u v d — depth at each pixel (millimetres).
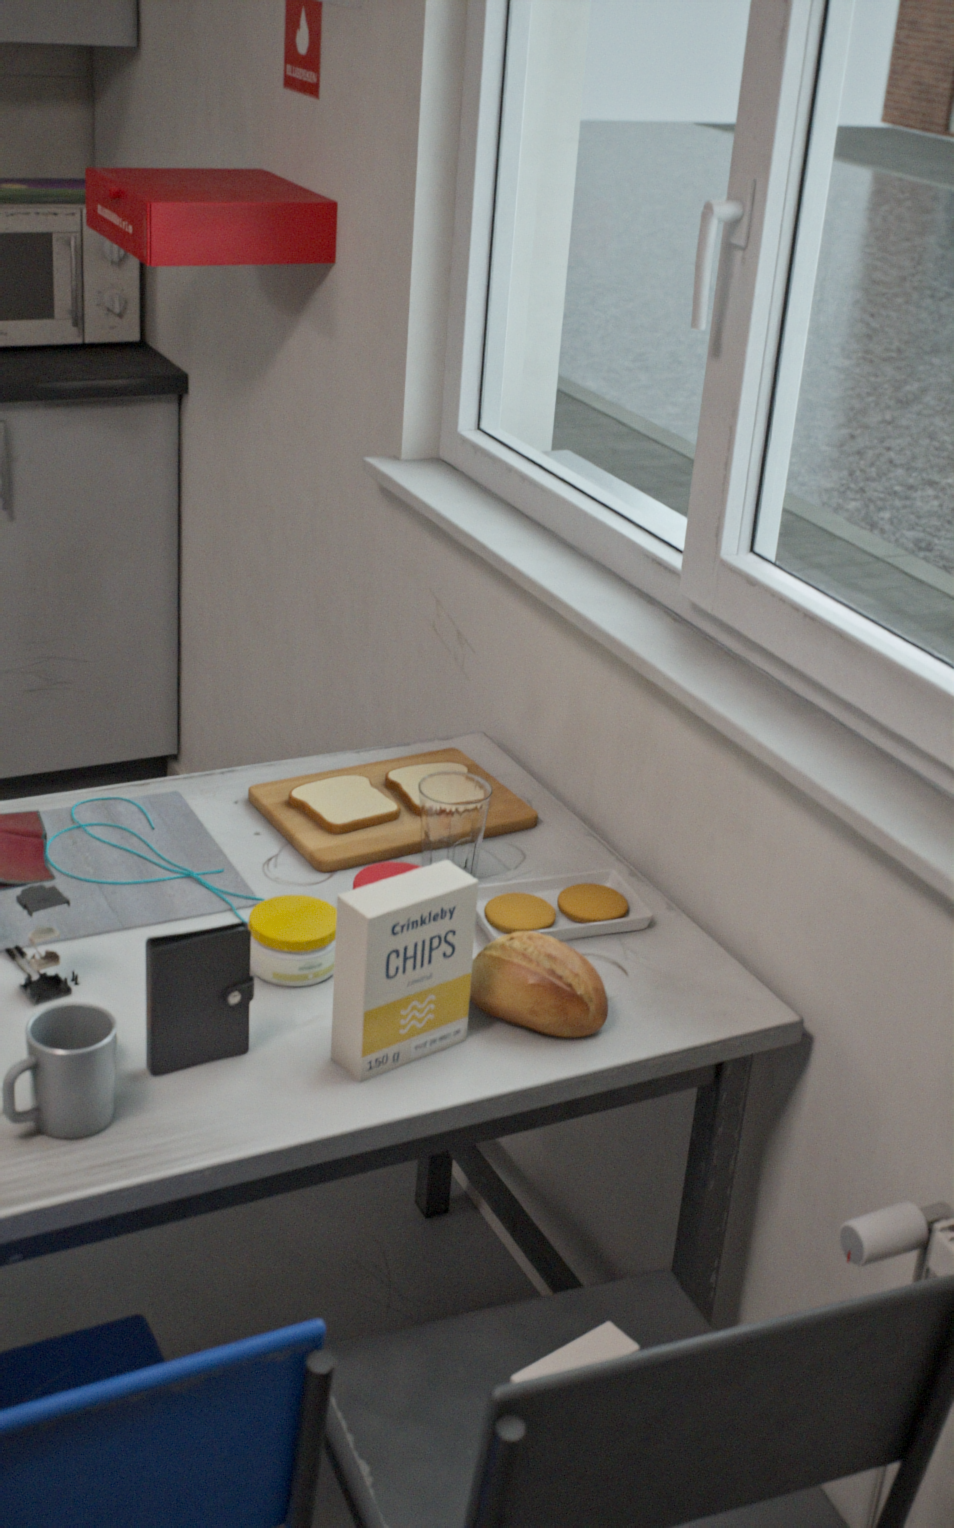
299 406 2997
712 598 2052
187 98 3286
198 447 3484
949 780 1777
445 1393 1782
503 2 2405
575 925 1998
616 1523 1448
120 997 1841
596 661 2238
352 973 1708
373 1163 1757
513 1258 2651
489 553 2346
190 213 2656
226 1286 2554
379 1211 2722
